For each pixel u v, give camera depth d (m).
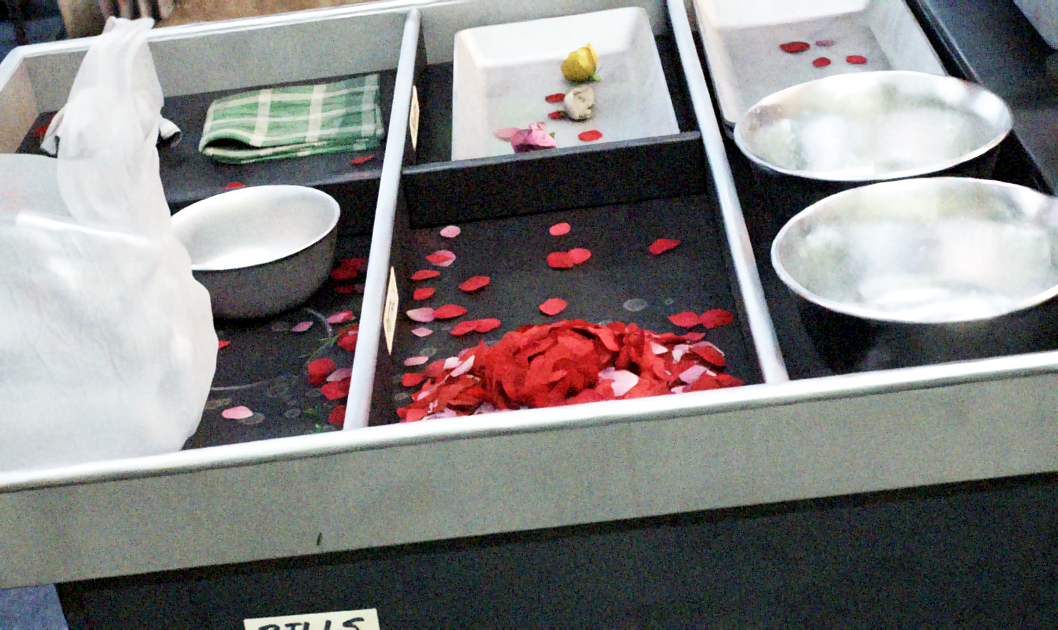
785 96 1.232
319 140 1.461
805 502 0.976
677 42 1.439
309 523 0.963
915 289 1.091
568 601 1.006
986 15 1.375
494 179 1.284
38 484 0.947
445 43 1.603
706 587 1.003
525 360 0.991
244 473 0.947
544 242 1.255
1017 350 0.957
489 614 1.010
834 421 0.936
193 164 1.470
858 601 1.009
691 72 1.363
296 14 1.593
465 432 0.935
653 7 1.589
